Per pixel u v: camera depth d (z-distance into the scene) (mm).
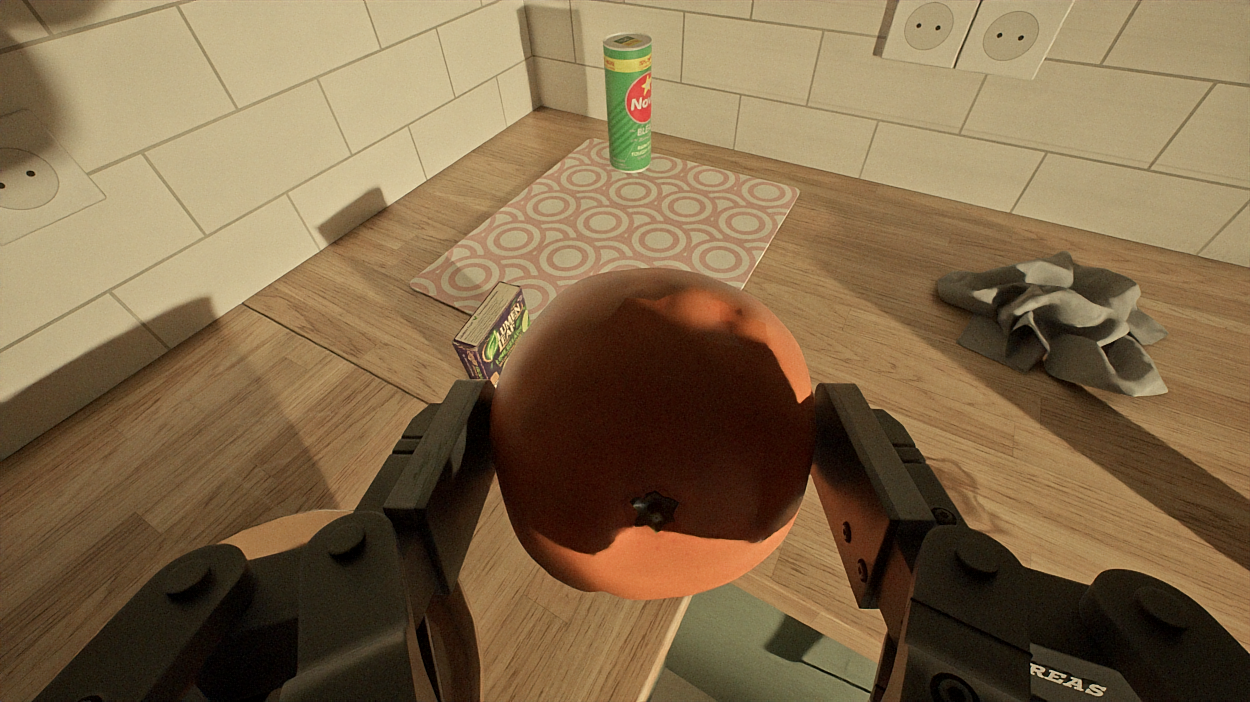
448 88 781
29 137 421
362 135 685
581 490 88
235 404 519
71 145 450
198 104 519
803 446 94
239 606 68
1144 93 558
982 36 587
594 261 652
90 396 524
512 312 509
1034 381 508
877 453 87
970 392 501
